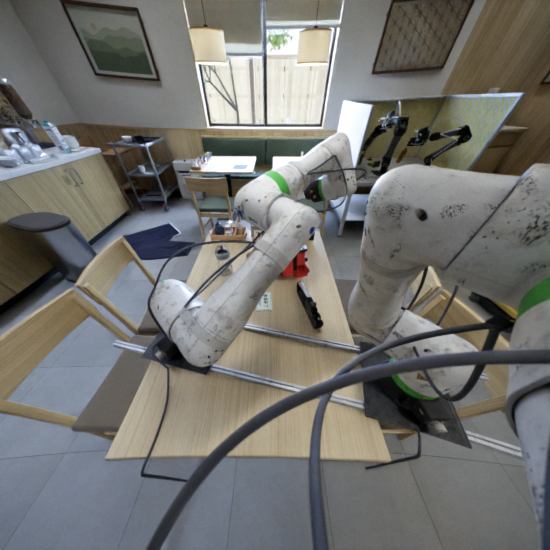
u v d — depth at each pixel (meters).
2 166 1.833
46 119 2.722
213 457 0.109
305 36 1.886
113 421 0.837
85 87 2.886
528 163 2.838
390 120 2.110
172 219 3.063
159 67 2.719
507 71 2.766
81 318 0.915
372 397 0.618
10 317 1.760
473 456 1.116
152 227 2.886
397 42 2.556
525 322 0.154
